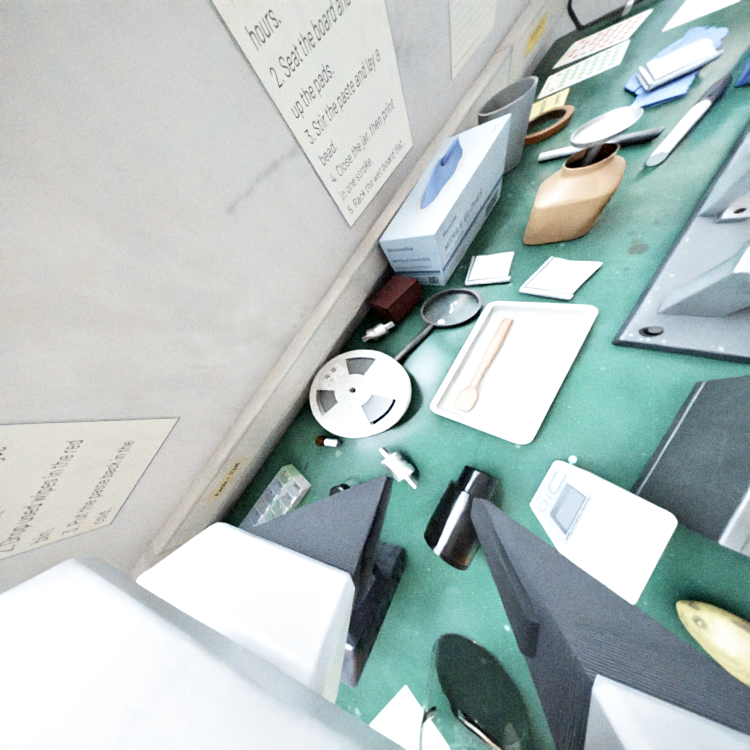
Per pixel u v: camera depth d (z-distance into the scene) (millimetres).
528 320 240
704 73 249
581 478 139
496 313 261
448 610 186
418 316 320
